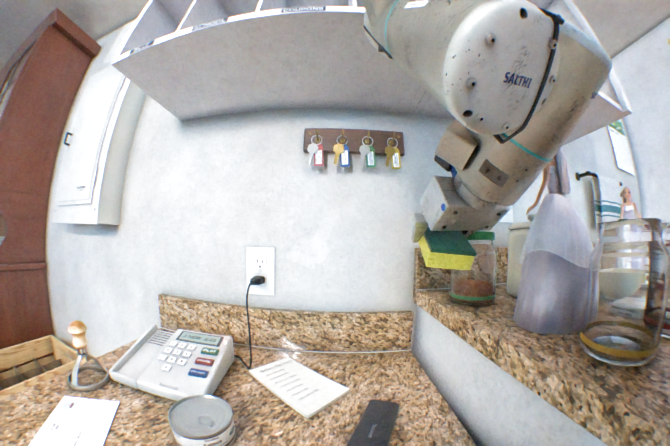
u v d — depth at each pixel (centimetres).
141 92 53.8
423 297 45.0
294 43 32.3
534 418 11.9
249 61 35.9
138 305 51.6
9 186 32.0
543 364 12.7
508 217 53.0
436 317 37.7
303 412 26.7
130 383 22.5
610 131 55.5
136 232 53.2
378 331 49.4
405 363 42.8
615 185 46.9
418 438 20.8
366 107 54.2
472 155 20.2
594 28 42.4
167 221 53.4
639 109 44.5
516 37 7.3
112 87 46.2
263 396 30.4
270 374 36.8
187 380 26.8
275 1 32.0
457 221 26.8
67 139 45.8
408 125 55.1
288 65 38.3
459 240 30.8
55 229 53.2
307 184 54.0
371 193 53.9
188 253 52.8
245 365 39.5
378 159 54.4
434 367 37.3
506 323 24.0
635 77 39.9
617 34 35.3
